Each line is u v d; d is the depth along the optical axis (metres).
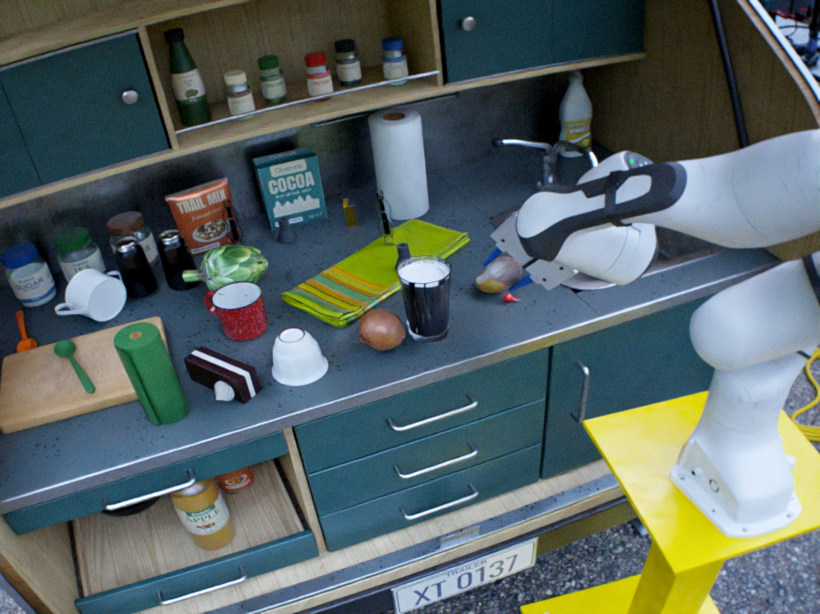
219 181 1.520
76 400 1.252
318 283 1.425
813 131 0.614
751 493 1.014
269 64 1.367
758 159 0.653
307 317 1.372
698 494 1.097
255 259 1.402
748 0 1.142
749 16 1.136
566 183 1.627
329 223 1.617
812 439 2.050
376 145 1.484
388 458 1.344
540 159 1.579
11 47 1.175
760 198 0.655
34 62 1.136
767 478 1.014
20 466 1.180
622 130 1.653
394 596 1.483
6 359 1.372
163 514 1.600
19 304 1.553
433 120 1.660
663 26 1.360
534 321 1.278
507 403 1.345
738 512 1.030
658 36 1.389
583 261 0.907
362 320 1.243
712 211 0.709
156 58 1.389
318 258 1.517
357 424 1.261
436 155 1.725
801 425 2.095
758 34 1.136
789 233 0.667
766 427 1.003
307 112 1.372
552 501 1.506
